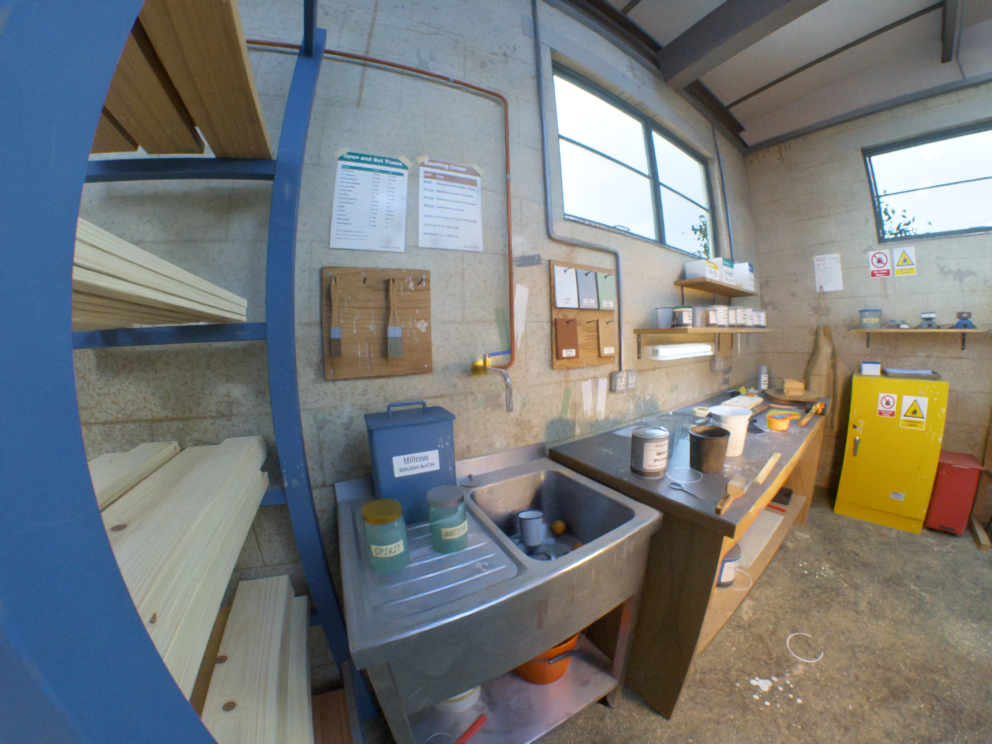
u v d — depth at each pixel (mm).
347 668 634
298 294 720
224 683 325
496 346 1025
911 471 1128
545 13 1100
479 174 970
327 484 762
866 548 1126
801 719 499
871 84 1245
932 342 1229
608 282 1254
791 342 2160
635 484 803
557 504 993
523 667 722
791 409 1355
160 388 538
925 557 869
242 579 620
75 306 185
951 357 1120
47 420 51
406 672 371
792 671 677
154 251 516
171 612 174
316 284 743
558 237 1117
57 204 51
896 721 334
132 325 442
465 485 897
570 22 1182
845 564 1083
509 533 939
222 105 374
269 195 660
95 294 173
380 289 820
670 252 1547
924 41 808
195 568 242
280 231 601
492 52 971
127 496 308
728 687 708
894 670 485
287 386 625
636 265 1389
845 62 1259
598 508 833
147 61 228
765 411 1381
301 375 730
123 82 237
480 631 440
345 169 756
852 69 1290
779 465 777
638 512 705
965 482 873
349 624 372
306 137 639
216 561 292
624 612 722
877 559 1018
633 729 643
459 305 956
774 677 683
